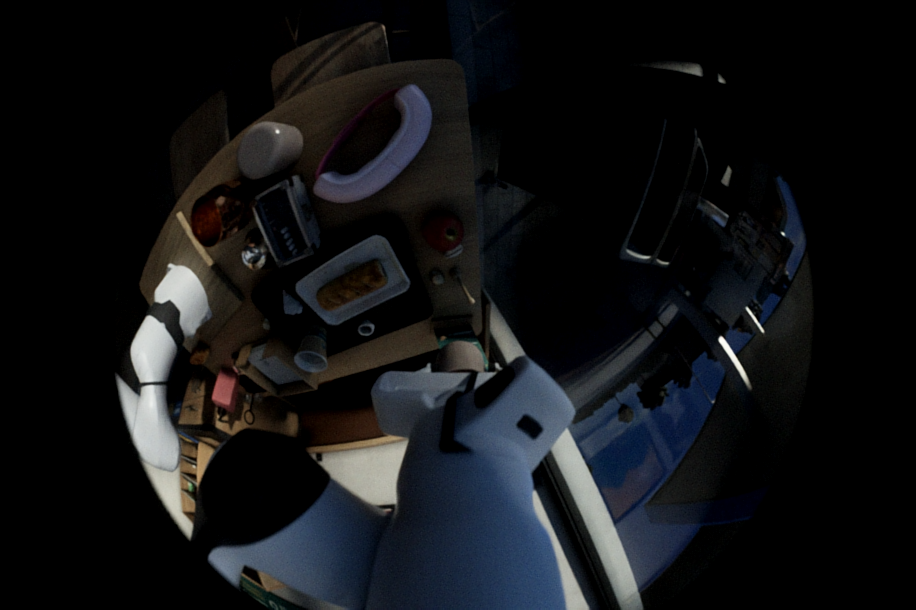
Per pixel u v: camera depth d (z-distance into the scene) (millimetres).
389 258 350
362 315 420
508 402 104
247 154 83
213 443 294
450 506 58
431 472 78
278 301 307
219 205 85
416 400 163
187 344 199
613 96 86
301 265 286
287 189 158
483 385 125
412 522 50
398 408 165
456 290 467
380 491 634
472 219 352
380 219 282
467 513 54
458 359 270
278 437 68
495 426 102
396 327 466
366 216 283
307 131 143
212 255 164
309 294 328
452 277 436
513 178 700
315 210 238
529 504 67
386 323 461
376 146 207
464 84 163
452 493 65
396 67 117
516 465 86
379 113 170
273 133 87
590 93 108
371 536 57
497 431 102
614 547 294
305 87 152
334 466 692
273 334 355
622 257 369
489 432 101
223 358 310
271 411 653
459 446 86
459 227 299
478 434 100
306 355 369
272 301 300
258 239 199
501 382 114
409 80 141
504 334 1203
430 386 201
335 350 451
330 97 118
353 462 721
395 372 228
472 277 454
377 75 119
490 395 112
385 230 310
